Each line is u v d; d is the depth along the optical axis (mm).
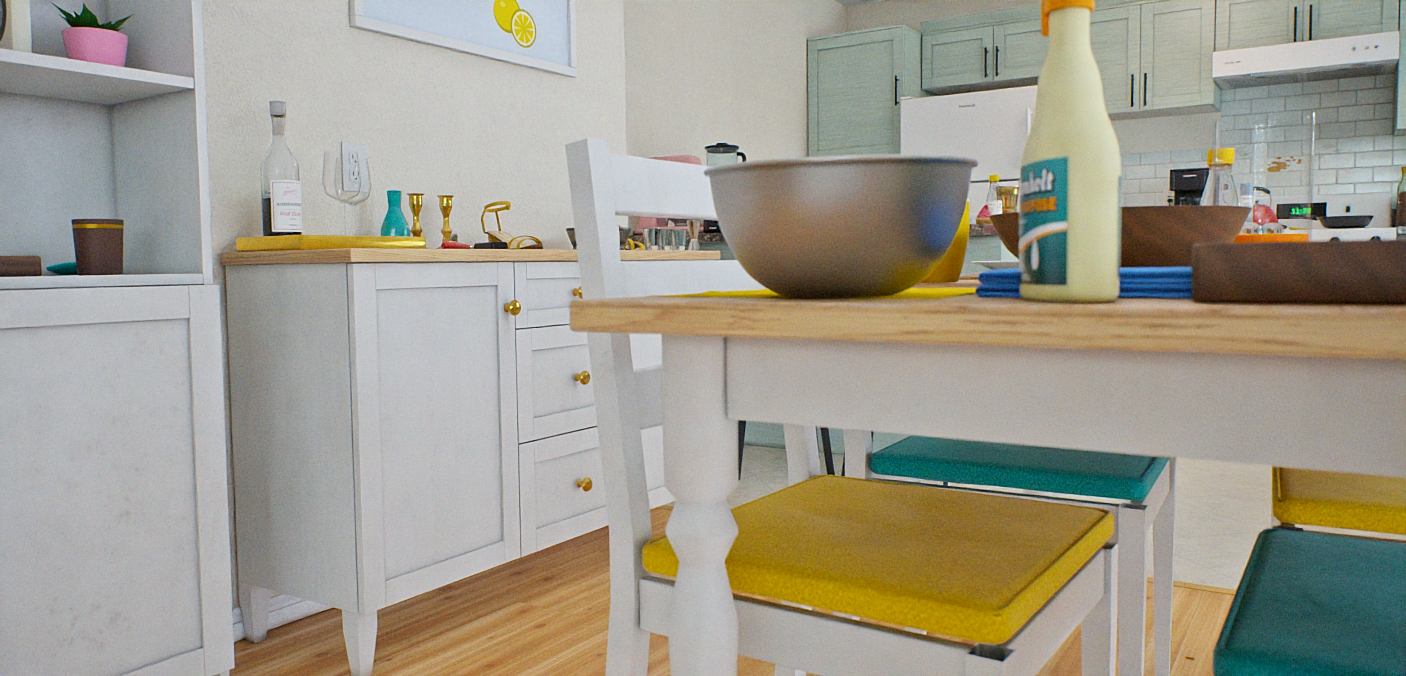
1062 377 730
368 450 1875
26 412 1480
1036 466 1469
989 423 761
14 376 1465
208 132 2032
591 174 1103
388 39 2409
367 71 2360
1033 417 743
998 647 900
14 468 1468
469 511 2108
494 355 2160
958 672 896
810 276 818
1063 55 703
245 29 2096
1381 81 4936
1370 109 4968
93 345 1557
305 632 2153
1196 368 681
